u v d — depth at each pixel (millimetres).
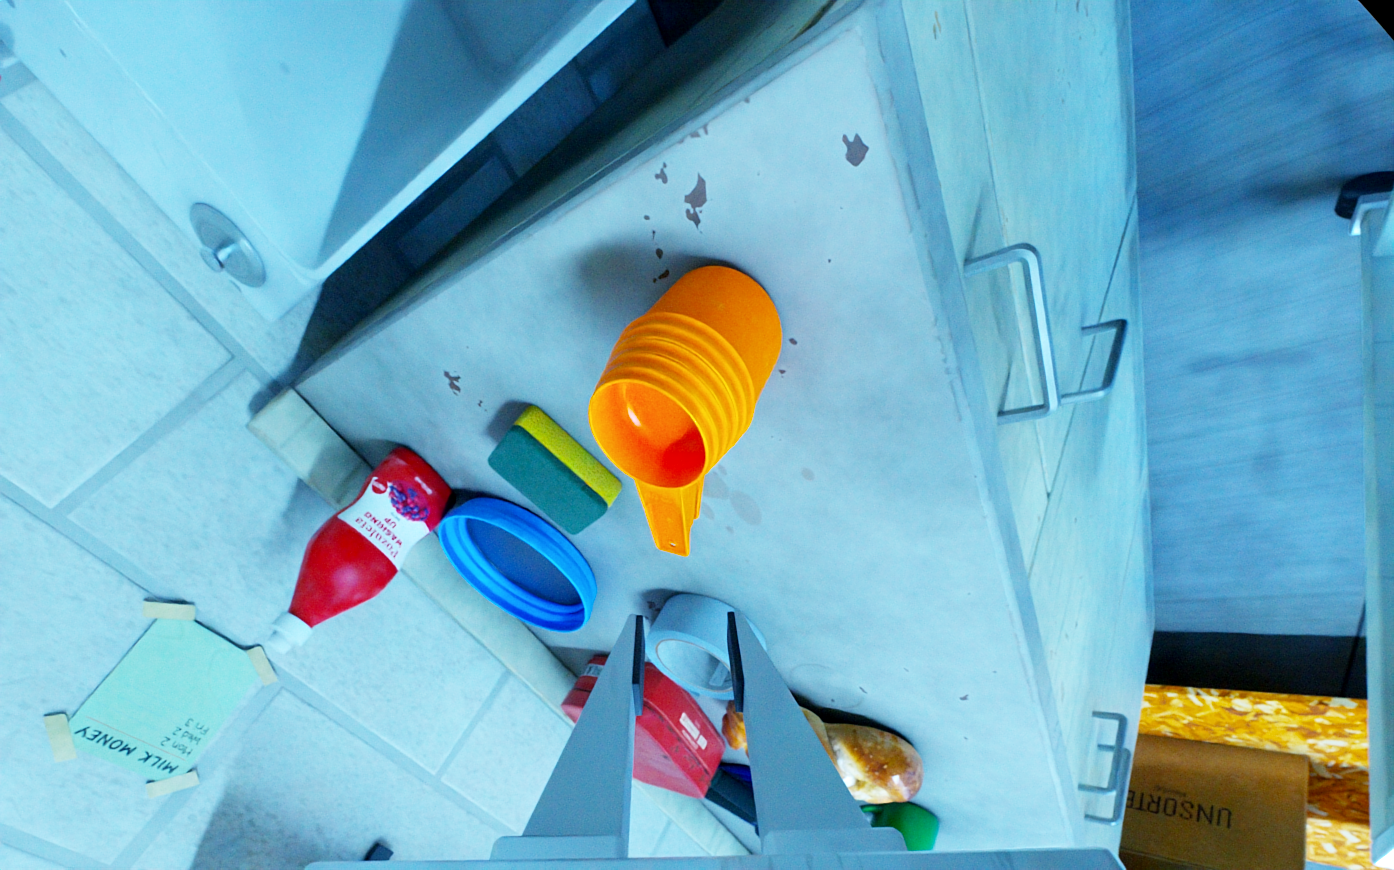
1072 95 552
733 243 317
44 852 542
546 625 744
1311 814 1450
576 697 787
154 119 482
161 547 587
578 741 149
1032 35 456
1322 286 902
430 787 802
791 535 473
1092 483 739
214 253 545
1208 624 1429
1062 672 679
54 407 528
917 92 264
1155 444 1171
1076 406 649
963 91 368
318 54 540
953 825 750
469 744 839
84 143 533
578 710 783
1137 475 1018
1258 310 954
